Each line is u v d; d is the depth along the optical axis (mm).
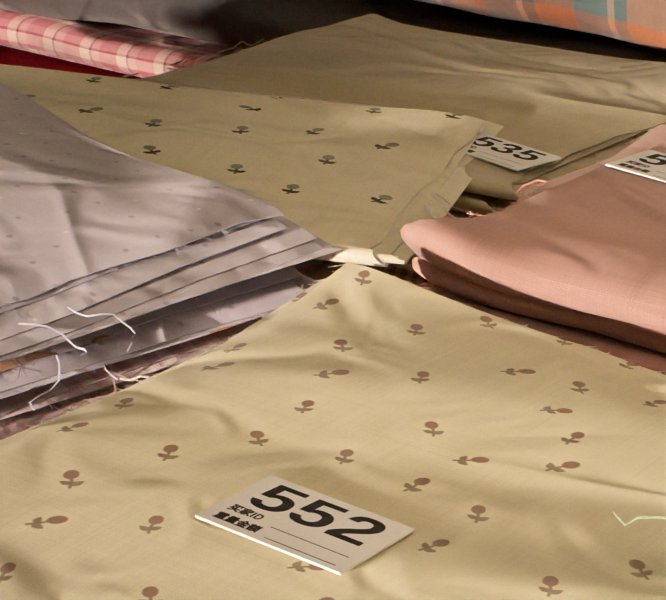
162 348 510
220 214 537
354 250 549
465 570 362
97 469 391
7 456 396
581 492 393
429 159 634
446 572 361
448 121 670
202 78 721
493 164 644
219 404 422
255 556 362
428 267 522
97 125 636
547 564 366
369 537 369
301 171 607
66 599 347
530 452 408
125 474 389
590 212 538
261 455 400
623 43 858
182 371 443
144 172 562
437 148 644
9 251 506
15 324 483
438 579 358
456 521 379
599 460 407
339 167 614
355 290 484
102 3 963
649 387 448
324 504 380
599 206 544
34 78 687
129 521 372
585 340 500
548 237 509
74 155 571
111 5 960
